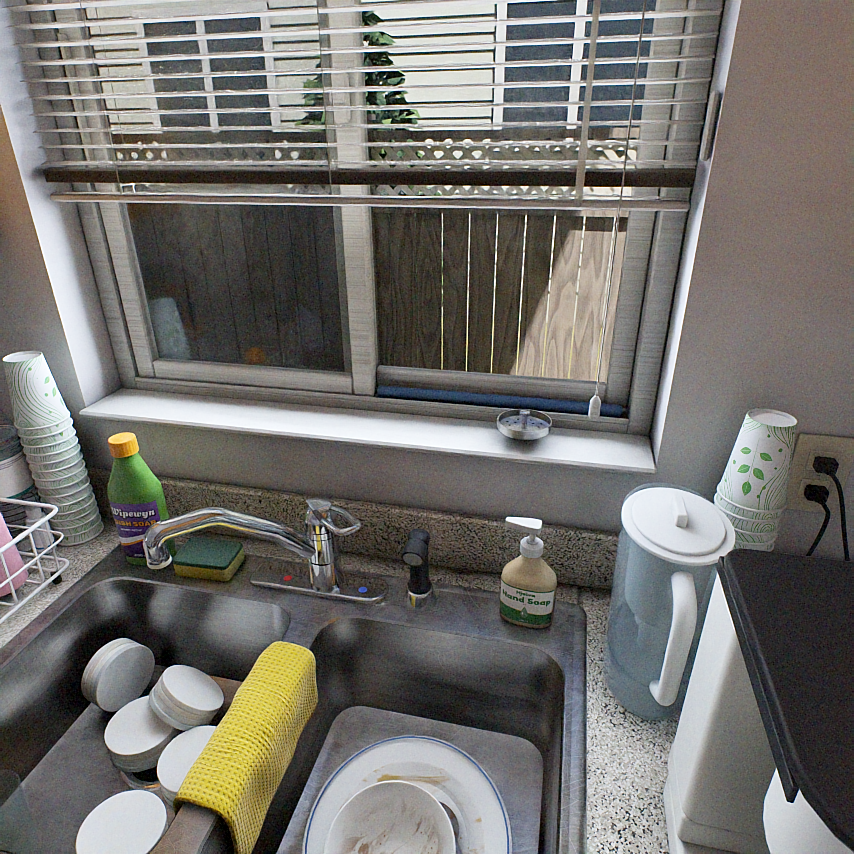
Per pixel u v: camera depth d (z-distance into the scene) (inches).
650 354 34.39
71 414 41.77
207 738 34.18
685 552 24.53
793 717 14.27
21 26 32.36
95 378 41.78
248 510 40.76
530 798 32.43
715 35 26.36
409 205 31.69
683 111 29.06
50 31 34.35
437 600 36.11
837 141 25.31
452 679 35.22
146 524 37.66
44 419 37.64
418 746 33.25
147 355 42.86
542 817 31.04
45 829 31.27
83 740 35.86
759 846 21.50
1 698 31.98
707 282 28.81
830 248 27.04
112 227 39.14
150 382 43.51
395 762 32.71
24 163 34.93
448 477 36.89
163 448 41.17
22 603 35.01
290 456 38.98
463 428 37.51
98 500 43.69
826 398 29.84
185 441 40.46
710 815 21.40
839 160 25.58
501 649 33.48
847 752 13.45
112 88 33.67
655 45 29.51
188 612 38.18
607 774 26.32
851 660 15.79
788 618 17.17
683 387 31.23
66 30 34.43
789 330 28.89
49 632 34.77
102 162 34.85
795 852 14.41
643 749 27.37
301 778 32.80
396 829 29.91
